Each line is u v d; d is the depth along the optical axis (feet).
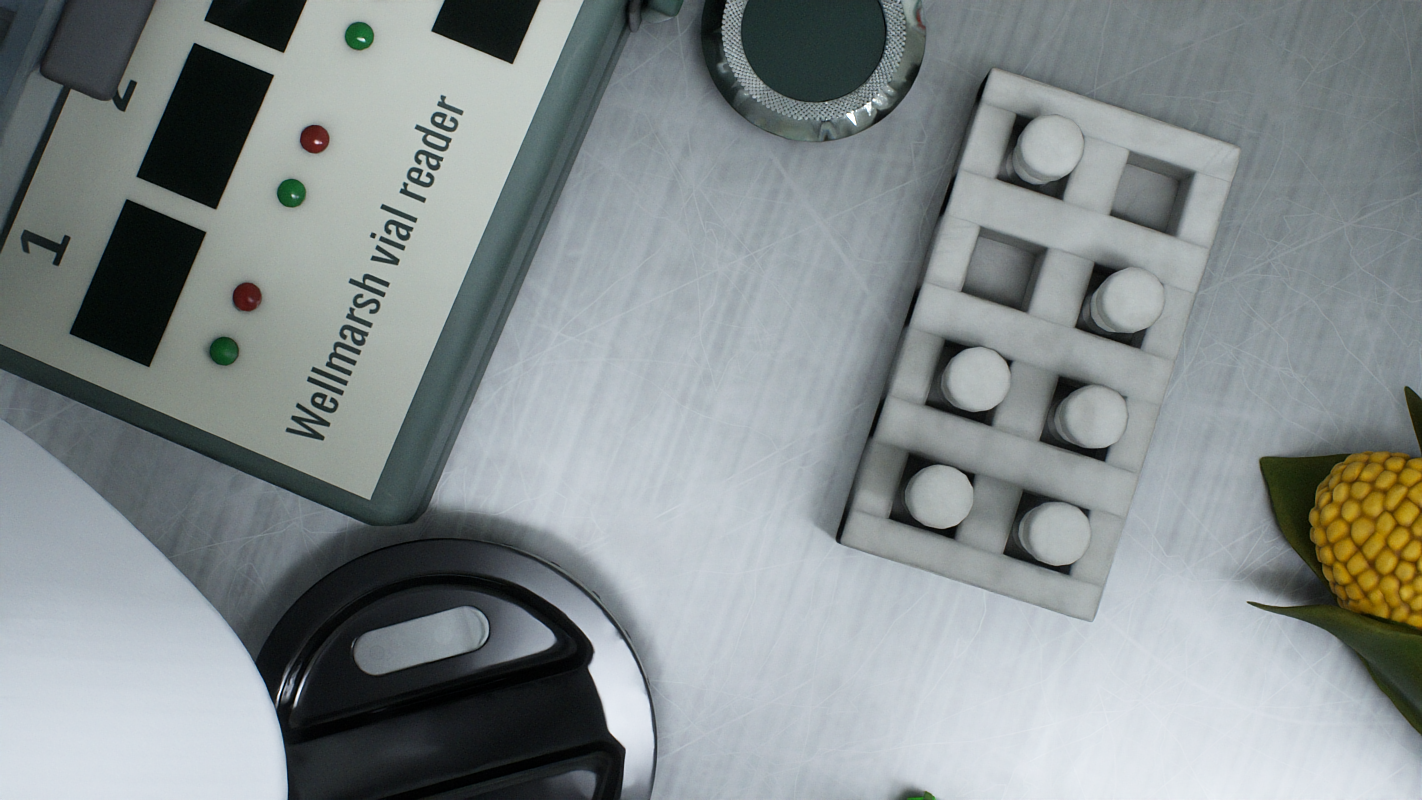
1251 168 2.335
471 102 2.094
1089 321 2.317
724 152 2.332
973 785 2.317
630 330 2.327
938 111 2.334
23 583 1.074
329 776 2.162
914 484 2.158
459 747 2.170
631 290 2.328
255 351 2.087
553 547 2.321
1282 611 2.193
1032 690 2.320
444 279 2.090
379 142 2.093
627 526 2.322
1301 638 2.323
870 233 2.331
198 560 2.319
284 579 2.319
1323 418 2.328
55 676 1.046
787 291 2.329
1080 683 2.320
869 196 2.332
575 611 2.164
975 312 2.244
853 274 2.330
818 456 2.325
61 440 2.321
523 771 2.185
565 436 2.324
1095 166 2.250
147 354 2.085
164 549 2.319
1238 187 2.334
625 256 2.329
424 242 2.090
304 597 2.163
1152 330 2.246
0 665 1.032
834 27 2.299
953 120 2.334
